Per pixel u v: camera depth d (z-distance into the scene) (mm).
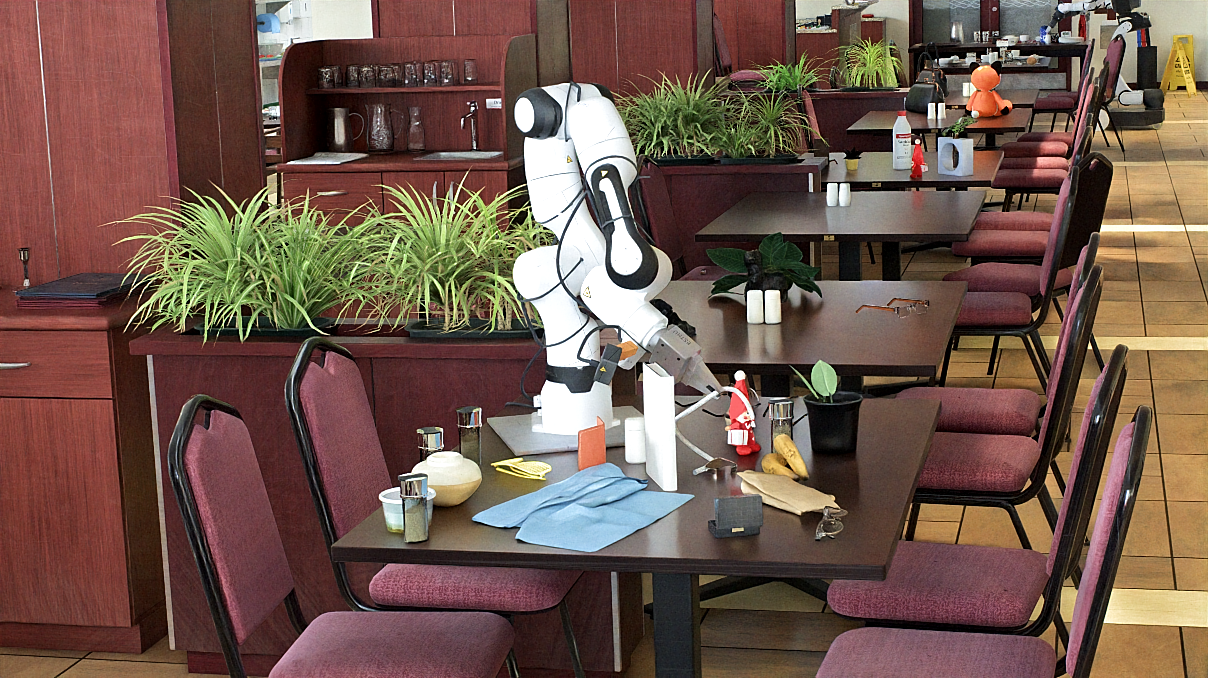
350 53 9149
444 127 9113
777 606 5511
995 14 23579
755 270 5759
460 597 4256
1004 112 11550
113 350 5117
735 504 3476
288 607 4114
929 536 6108
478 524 3639
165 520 5051
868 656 3699
